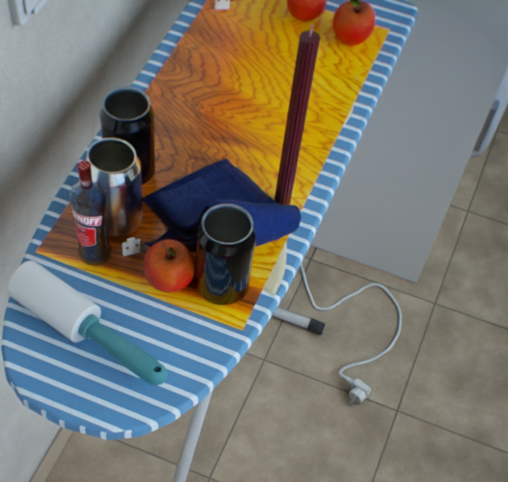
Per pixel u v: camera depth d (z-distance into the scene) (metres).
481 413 1.972
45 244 1.055
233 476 1.859
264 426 1.925
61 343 0.984
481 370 2.032
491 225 2.266
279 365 2.011
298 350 2.035
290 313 2.055
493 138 2.435
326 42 1.275
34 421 1.659
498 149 2.412
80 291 1.023
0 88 1.091
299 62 0.912
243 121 1.182
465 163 1.792
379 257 2.131
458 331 2.086
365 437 1.924
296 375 1.998
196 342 0.994
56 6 1.151
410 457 1.904
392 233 2.044
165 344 0.991
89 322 0.956
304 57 0.903
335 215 2.072
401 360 2.035
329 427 1.933
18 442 1.618
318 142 1.168
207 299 1.010
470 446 1.926
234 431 1.915
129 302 1.019
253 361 2.012
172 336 0.997
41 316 0.972
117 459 1.865
